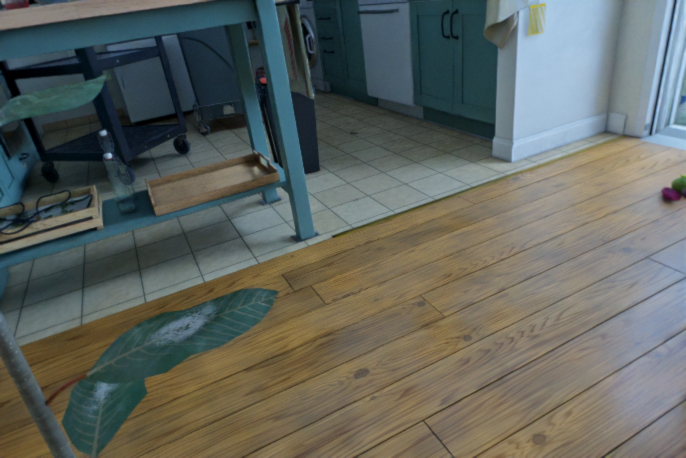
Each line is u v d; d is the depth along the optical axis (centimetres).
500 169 216.3
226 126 360.2
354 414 103.0
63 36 122.8
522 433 93.6
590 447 89.0
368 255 162.6
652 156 208.0
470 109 251.1
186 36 310.7
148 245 191.3
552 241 155.8
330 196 213.0
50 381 124.9
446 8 243.4
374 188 214.9
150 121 413.5
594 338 114.2
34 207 165.6
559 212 172.9
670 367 103.4
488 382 106.2
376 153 258.6
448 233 169.6
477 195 194.6
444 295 137.0
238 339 130.9
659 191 177.8
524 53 202.5
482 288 137.7
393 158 247.9
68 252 194.9
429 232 171.7
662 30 206.0
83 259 187.3
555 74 215.4
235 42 181.7
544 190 191.0
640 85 222.2
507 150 222.3
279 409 106.8
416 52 278.8
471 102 249.8
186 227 202.4
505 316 125.4
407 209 190.6
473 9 226.4
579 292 130.5
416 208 190.3
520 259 148.7
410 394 106.0
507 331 120.2
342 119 334.7
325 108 372.6
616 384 101.2
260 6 140.0
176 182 186.0
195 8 134.2
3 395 122.2
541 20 198.0
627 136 233.7
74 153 263.8
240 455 97.2
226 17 138.7
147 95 395.2
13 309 159.9
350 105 371.1
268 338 129.6
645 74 218.4
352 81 365.9
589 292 129.9
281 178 176.8
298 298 144.9
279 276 157.6
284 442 98.7
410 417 100.4
